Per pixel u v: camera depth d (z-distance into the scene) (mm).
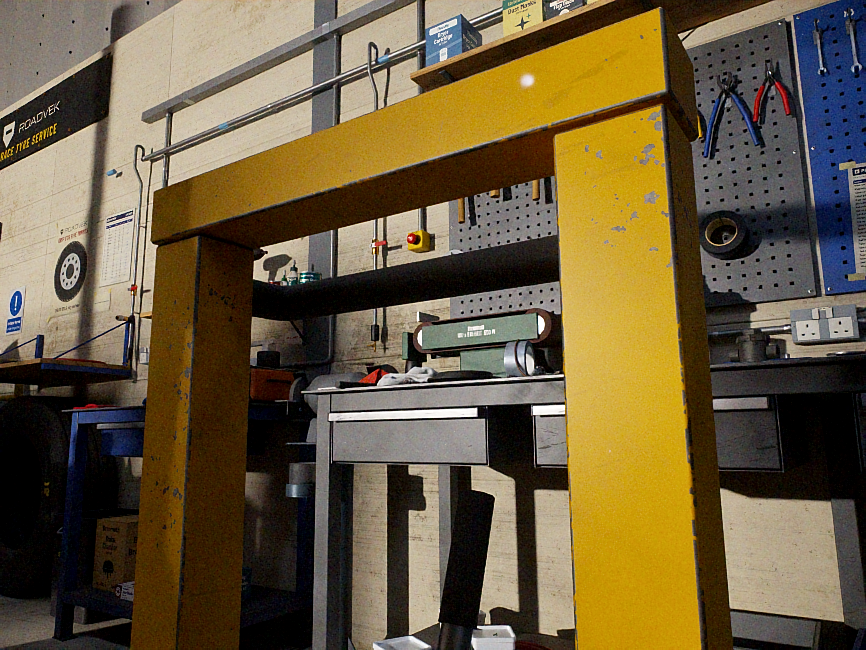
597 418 263
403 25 2688
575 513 262
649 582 243
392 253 2552
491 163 328
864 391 1078
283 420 2674
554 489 2051
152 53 3774
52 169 4284
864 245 1651
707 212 1879
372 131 350
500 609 2098
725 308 1839
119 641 2532
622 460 255
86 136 4085
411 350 2102
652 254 259
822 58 1786
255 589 2596
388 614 2336
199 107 3433
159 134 3615
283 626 2608
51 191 4249
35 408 3332
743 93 1868
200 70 3475
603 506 257
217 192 420
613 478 256
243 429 443
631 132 271
